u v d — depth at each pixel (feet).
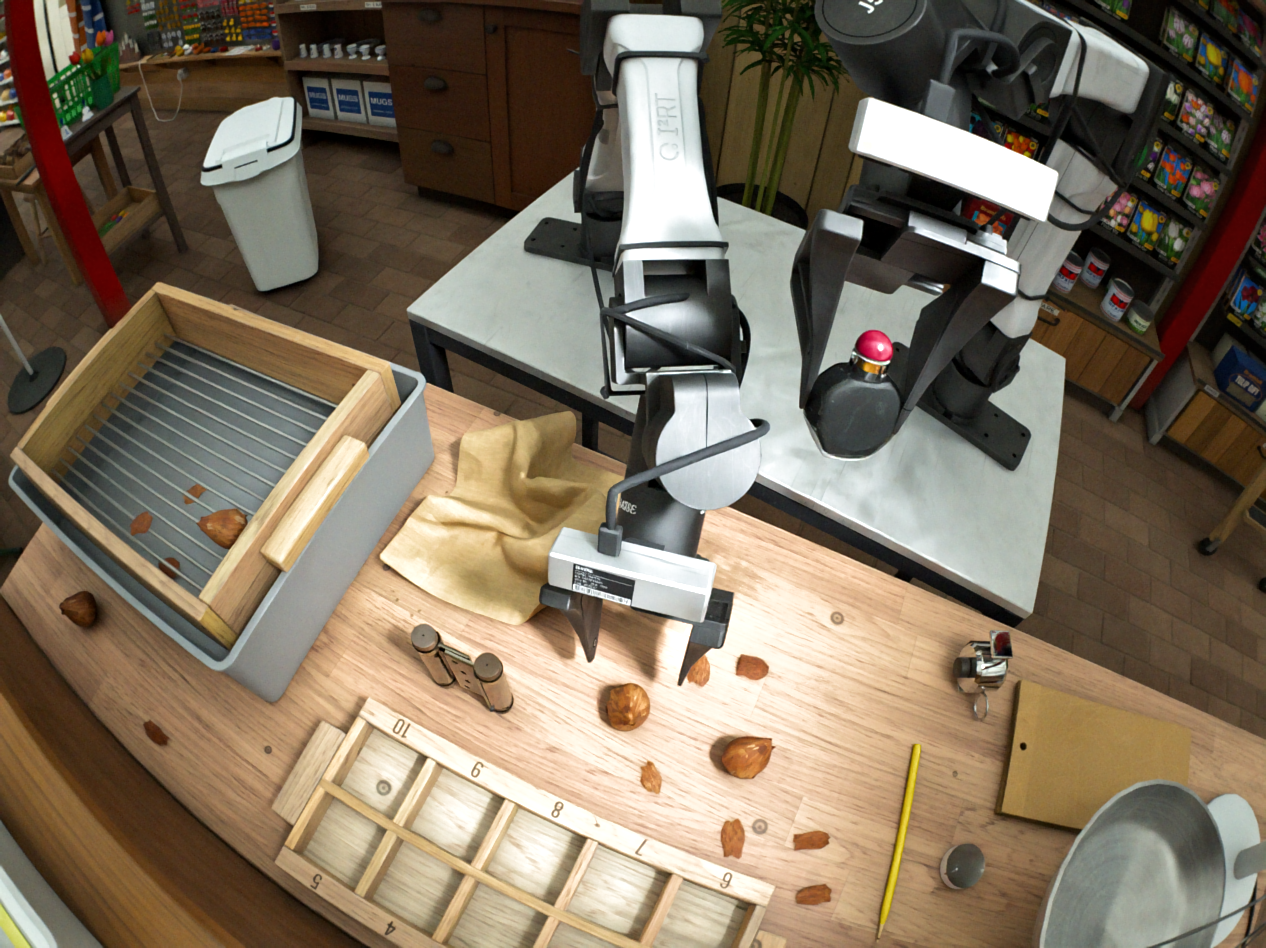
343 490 1.683
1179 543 5.735
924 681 1.856
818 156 7.149
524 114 6.380
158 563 1.887
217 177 5.412
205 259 7.413
